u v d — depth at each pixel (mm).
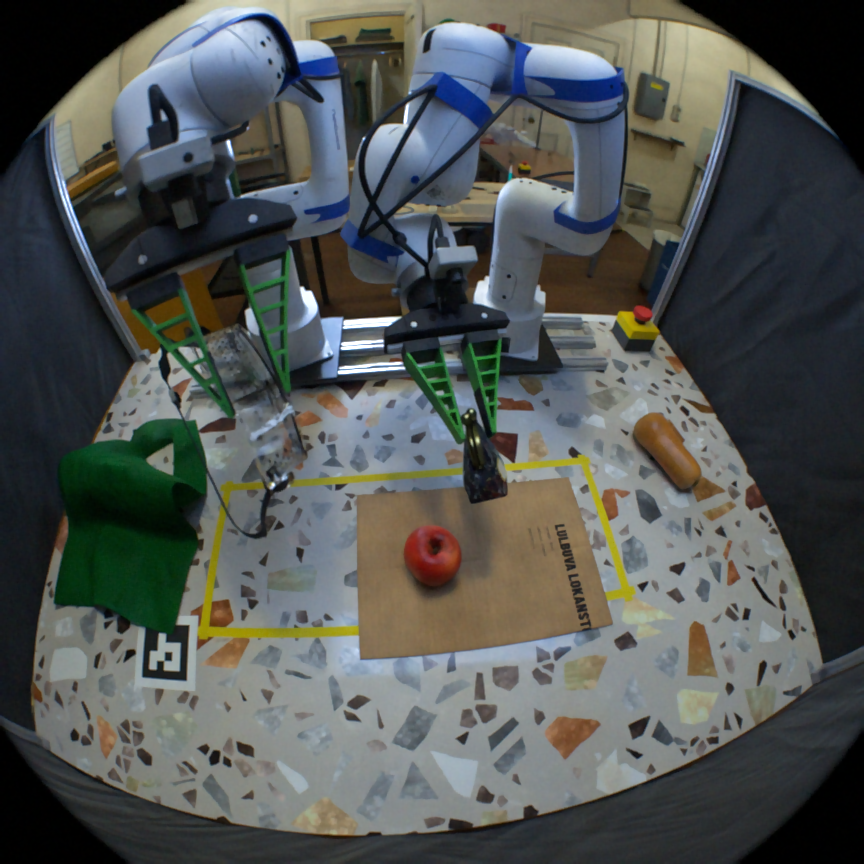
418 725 338
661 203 3682
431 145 288
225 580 422
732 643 371
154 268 181
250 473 517
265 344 239
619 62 2297
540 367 627
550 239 451
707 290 583
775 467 473
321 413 587
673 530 472
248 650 375
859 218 211
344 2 1755
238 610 402
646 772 292
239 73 134
